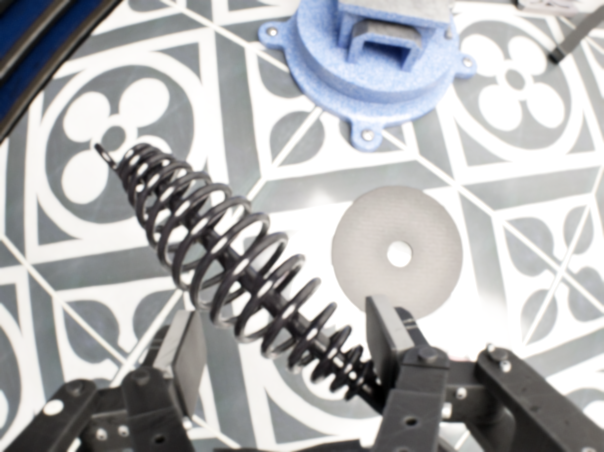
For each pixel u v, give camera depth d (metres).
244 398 0.331
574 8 0.411
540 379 0.082
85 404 0.083
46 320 0.333
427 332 0.348
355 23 0.297
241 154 0.369
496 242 0.365
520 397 0.078
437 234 0.361
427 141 0.380
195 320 0.133
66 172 0.359
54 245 0.346
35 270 0.340
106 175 0.360
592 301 0.359
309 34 0.335
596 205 0.378
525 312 0.354
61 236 0.348
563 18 0.425
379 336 0.121
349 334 0.122
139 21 0.393
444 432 0.331
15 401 0.315
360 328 0.346
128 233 0.352
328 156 0.372
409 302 0.349
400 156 0.376
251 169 0.367
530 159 0.383
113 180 0.360
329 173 0.370
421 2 0.272
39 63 0.707
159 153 0.146
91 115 0.371
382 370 0.119
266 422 0.328
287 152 0.371
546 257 0.365
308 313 0.347
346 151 0.374
